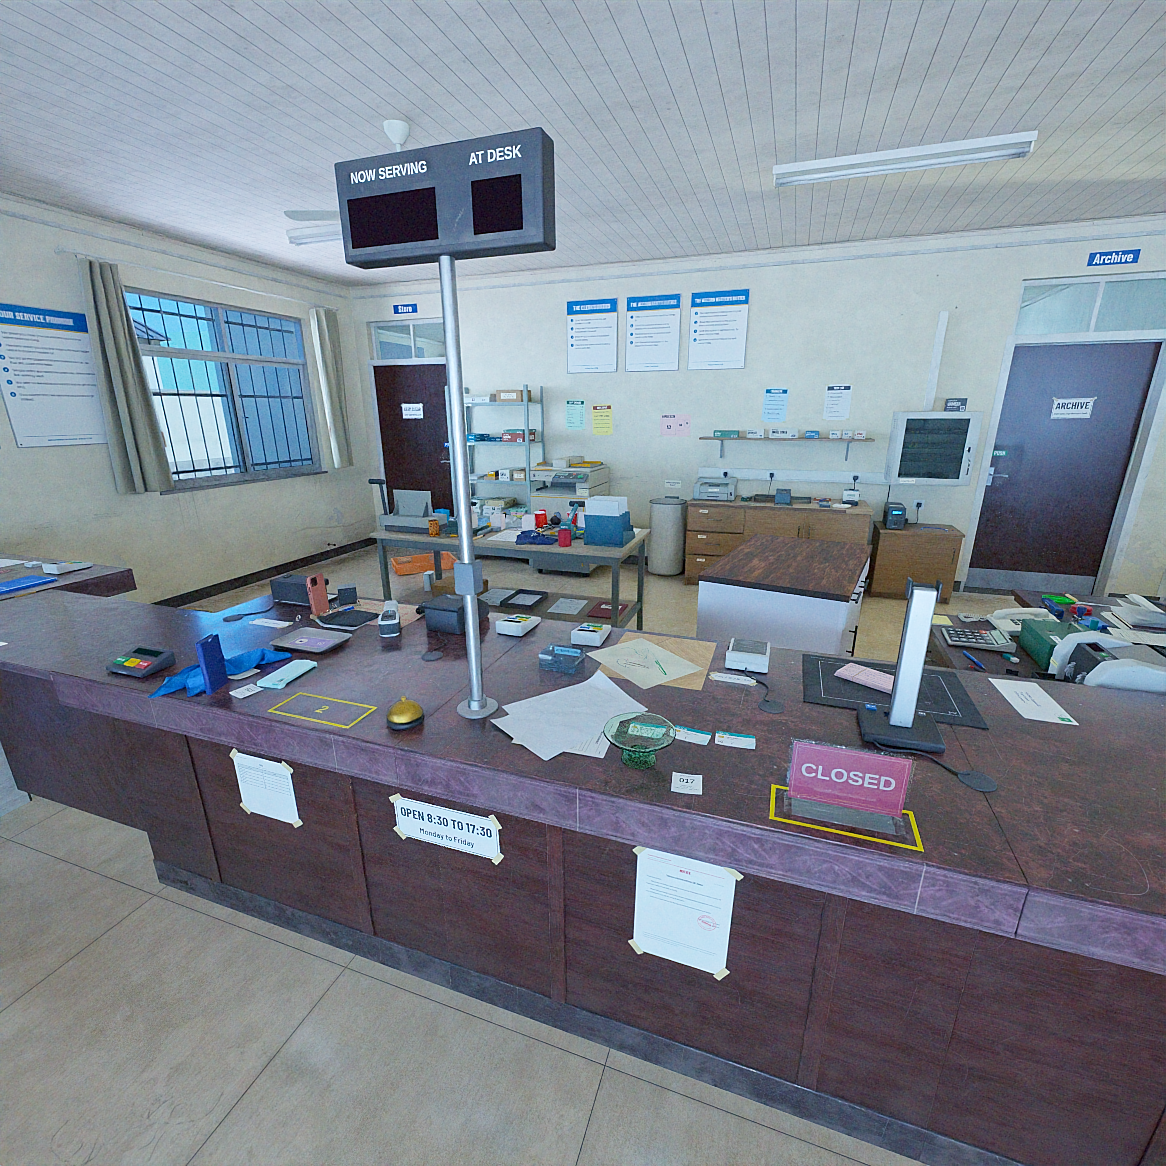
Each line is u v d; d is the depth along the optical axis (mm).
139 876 2008
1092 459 4633
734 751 1225
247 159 3074
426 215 1067
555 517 4113
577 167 3193
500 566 5984
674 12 1951
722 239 4555
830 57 2205
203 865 1864
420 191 1058
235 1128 1301
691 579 5312
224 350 5020
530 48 2142
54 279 3781
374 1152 1258
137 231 4212
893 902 959
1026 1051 1085
